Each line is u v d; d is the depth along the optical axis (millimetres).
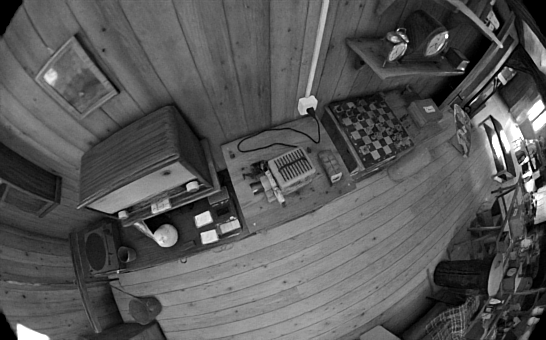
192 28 340
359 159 803
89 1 120
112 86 345
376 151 800
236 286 1437
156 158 424
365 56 485
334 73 696
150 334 1003
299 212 775
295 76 648
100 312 962
